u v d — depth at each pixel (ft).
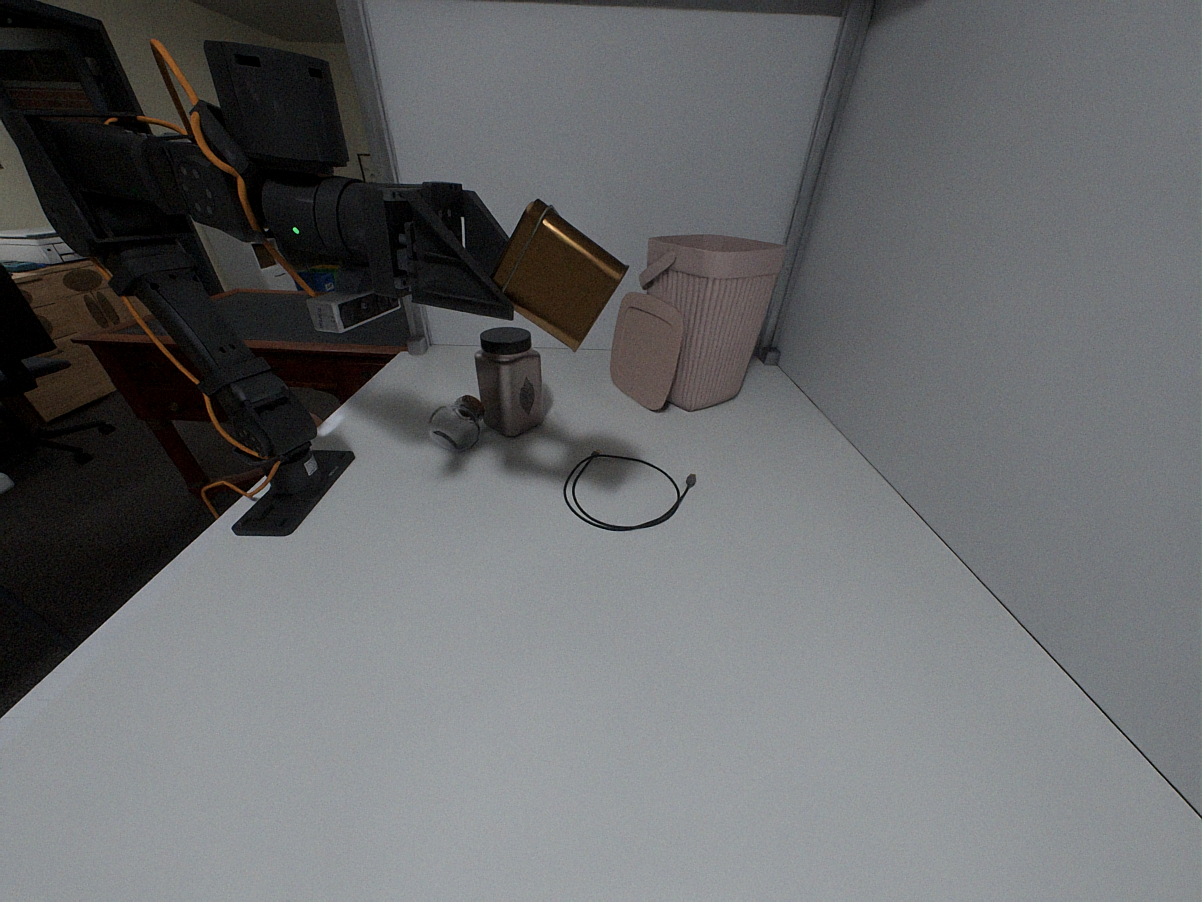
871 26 2.441
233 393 1.609
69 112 1.243
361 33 2.489
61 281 8.241
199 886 0.904
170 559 5.225
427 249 0.966
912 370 2.066
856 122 2.563
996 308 1.642
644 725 1.200
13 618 4.492
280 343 4.670
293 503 1.884
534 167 2.975
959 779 1.112
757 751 1.153
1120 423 1.246
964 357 1.778
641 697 1.264
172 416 5.229
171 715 1.181
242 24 14.056
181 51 12.012
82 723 1.157
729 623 1.483
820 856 0.977
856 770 1.123
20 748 1.103
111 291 9.115
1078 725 1.233
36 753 1.095
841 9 2.514
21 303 5.875
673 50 2.622
